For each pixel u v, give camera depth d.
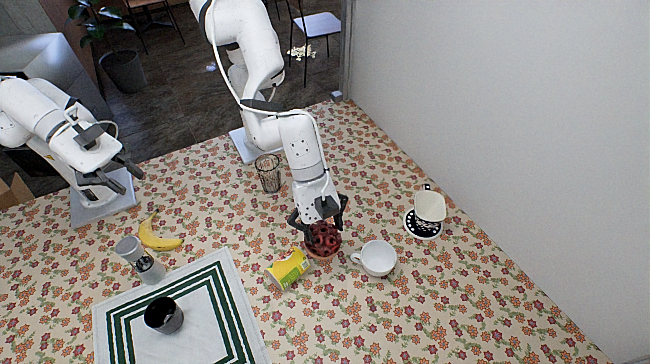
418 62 0.967
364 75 1.266
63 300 0.861
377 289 0.876
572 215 0.710
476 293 0.866
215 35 0.671
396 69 1.073
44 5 2.199
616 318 0.704
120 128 2.602
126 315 0.834
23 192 1.888
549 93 0.656
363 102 1.353
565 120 0.647
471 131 0.883
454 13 0.787
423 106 1.022
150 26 3.817
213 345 0.787
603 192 0.633
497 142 0.819
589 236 0.692
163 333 0.776
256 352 0.776
